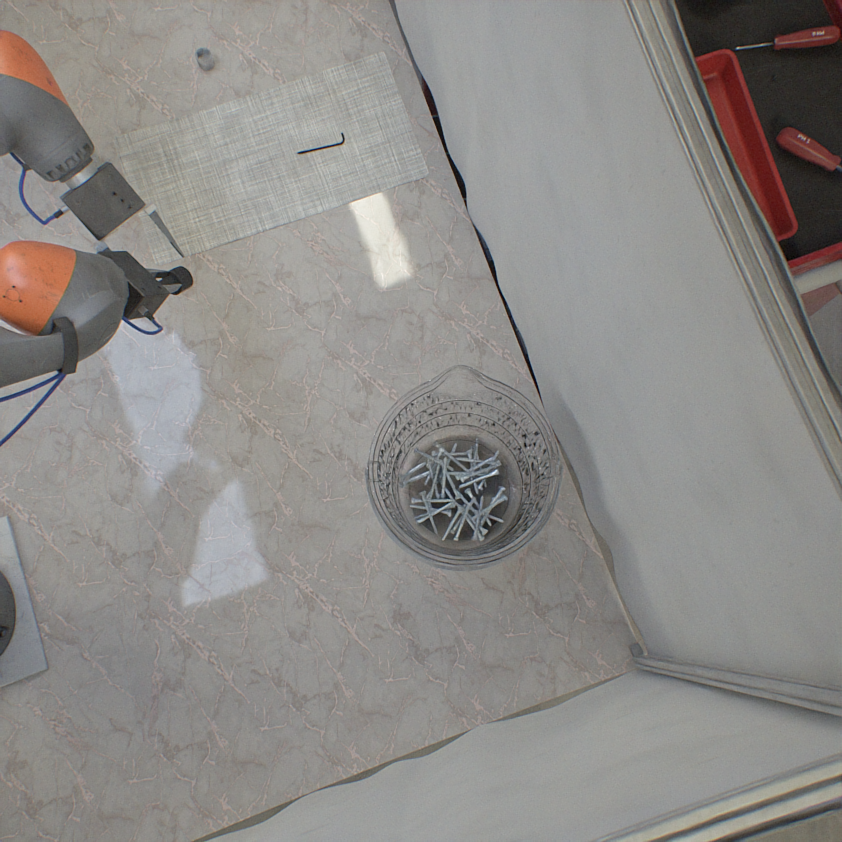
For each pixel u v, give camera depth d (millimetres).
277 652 1764
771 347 761
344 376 1865
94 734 1742
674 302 1005
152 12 2020
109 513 1819
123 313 1508
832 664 954
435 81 1900
